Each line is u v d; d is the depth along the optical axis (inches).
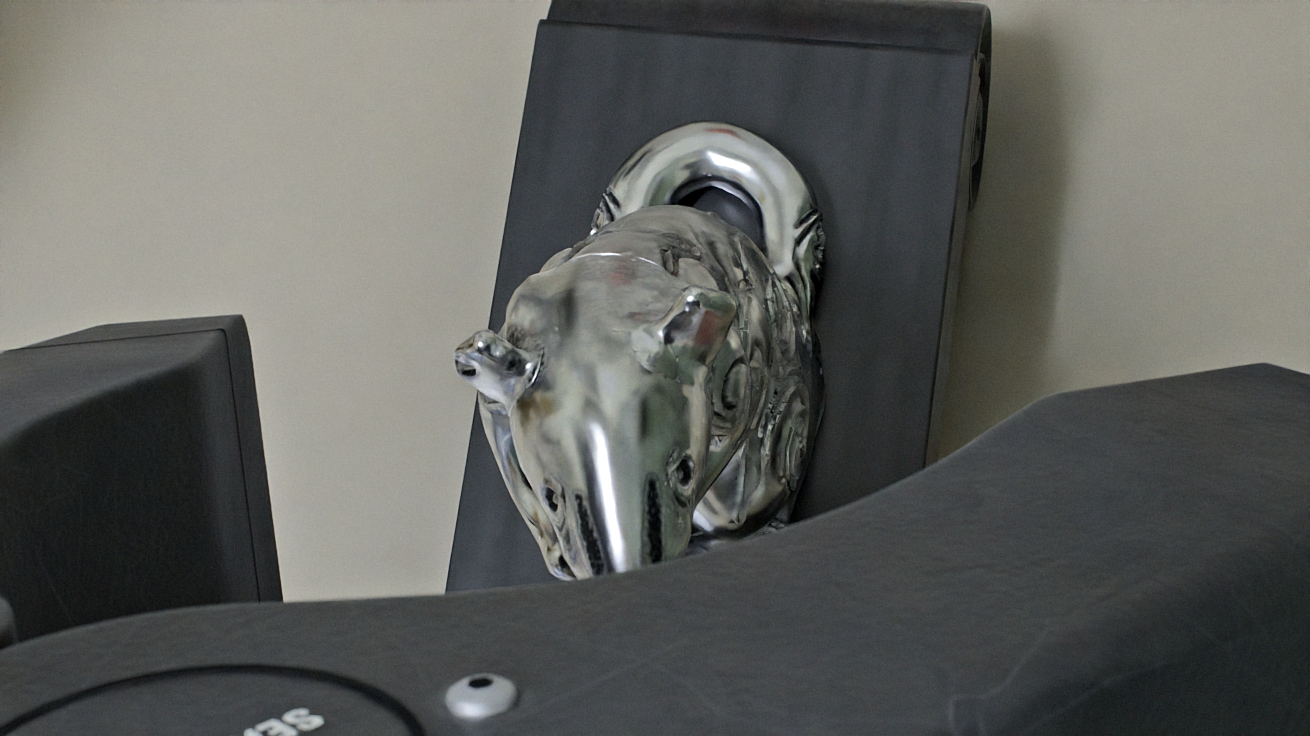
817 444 14.04
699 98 14.63
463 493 14.16
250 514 10.51
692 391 11.52
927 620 7.30
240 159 16.00
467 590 14.02
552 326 11.61
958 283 14.78
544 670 7.22
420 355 15.55
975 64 14.64
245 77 16.14
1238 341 15.09
